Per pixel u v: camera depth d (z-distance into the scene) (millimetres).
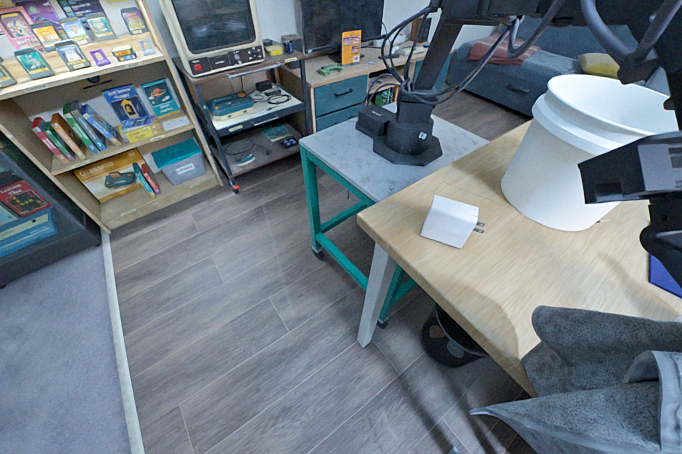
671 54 122
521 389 896
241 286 1183
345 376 939
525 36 2395
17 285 1179
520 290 356
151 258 1285
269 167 1770
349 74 1514
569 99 427
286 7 1470
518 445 791
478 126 2139
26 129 1036
